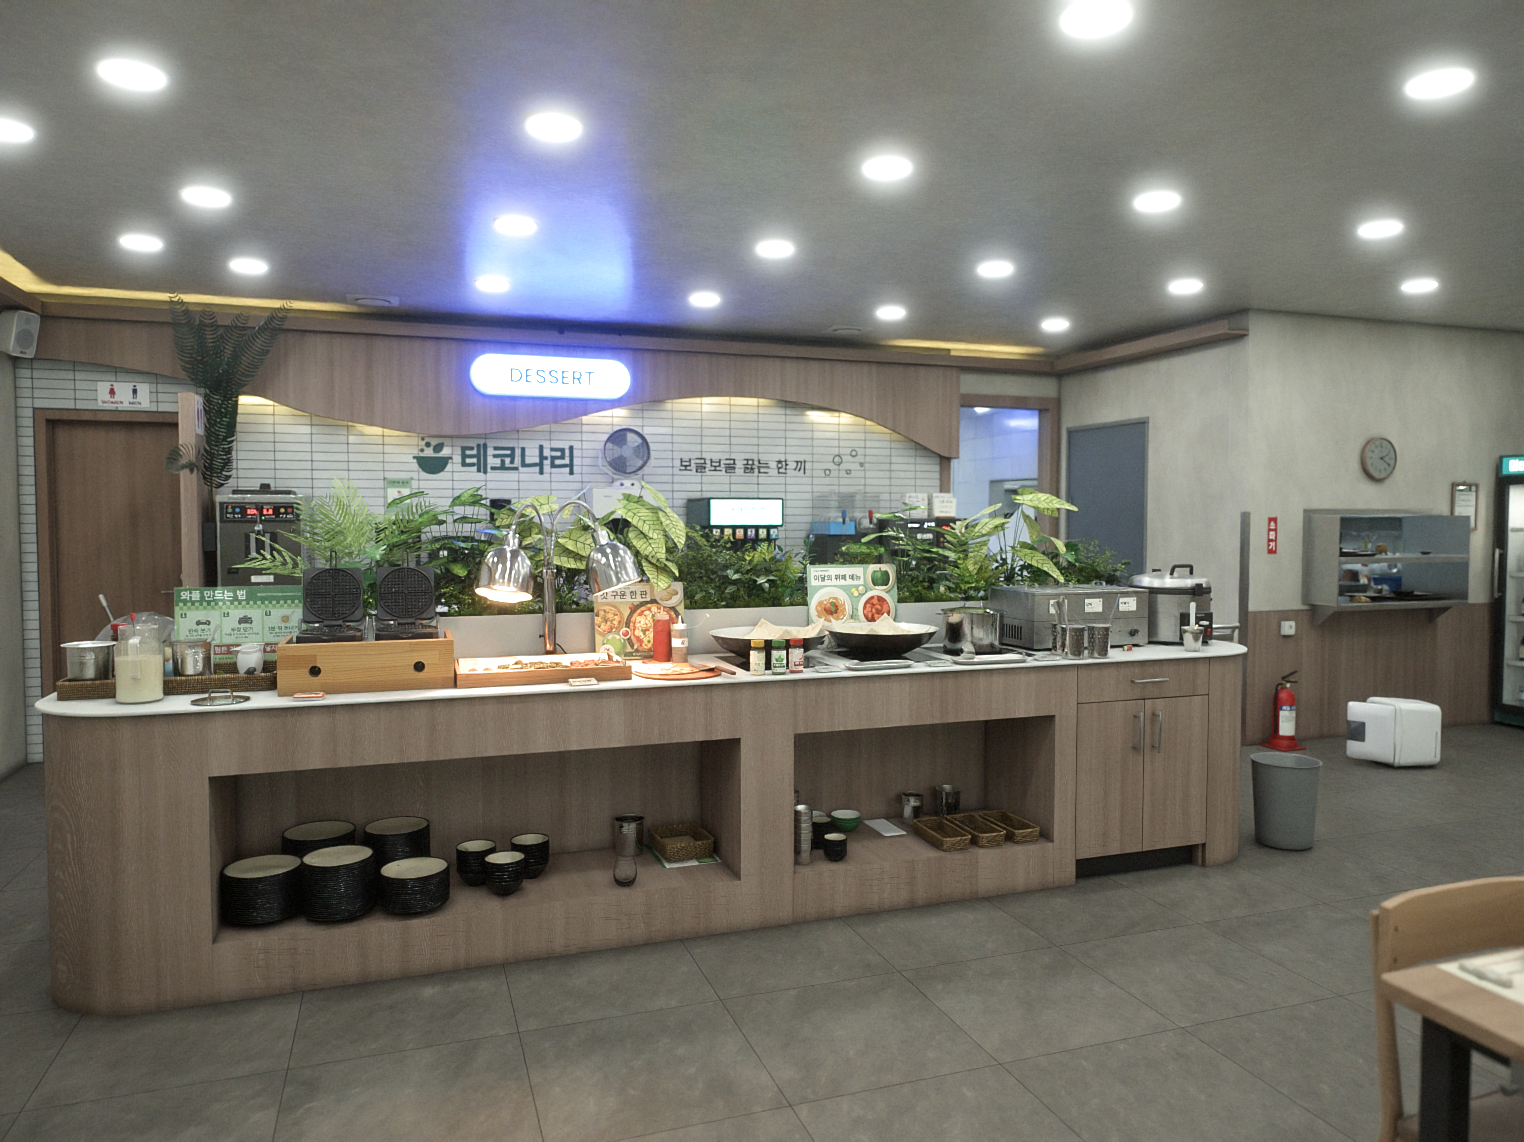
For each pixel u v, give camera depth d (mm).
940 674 3896
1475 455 7241
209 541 5980
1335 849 4578
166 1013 3060
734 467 7545
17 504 6079
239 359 6040
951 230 4756
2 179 4044
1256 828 4671
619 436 6987
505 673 3465
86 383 6189
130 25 2777
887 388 7771
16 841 4683
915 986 3238
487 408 6822
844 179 4039
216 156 3785
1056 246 5035
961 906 3905
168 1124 2501
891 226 4691
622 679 3597
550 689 3400
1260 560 6647
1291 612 6750
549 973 3330
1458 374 7155
